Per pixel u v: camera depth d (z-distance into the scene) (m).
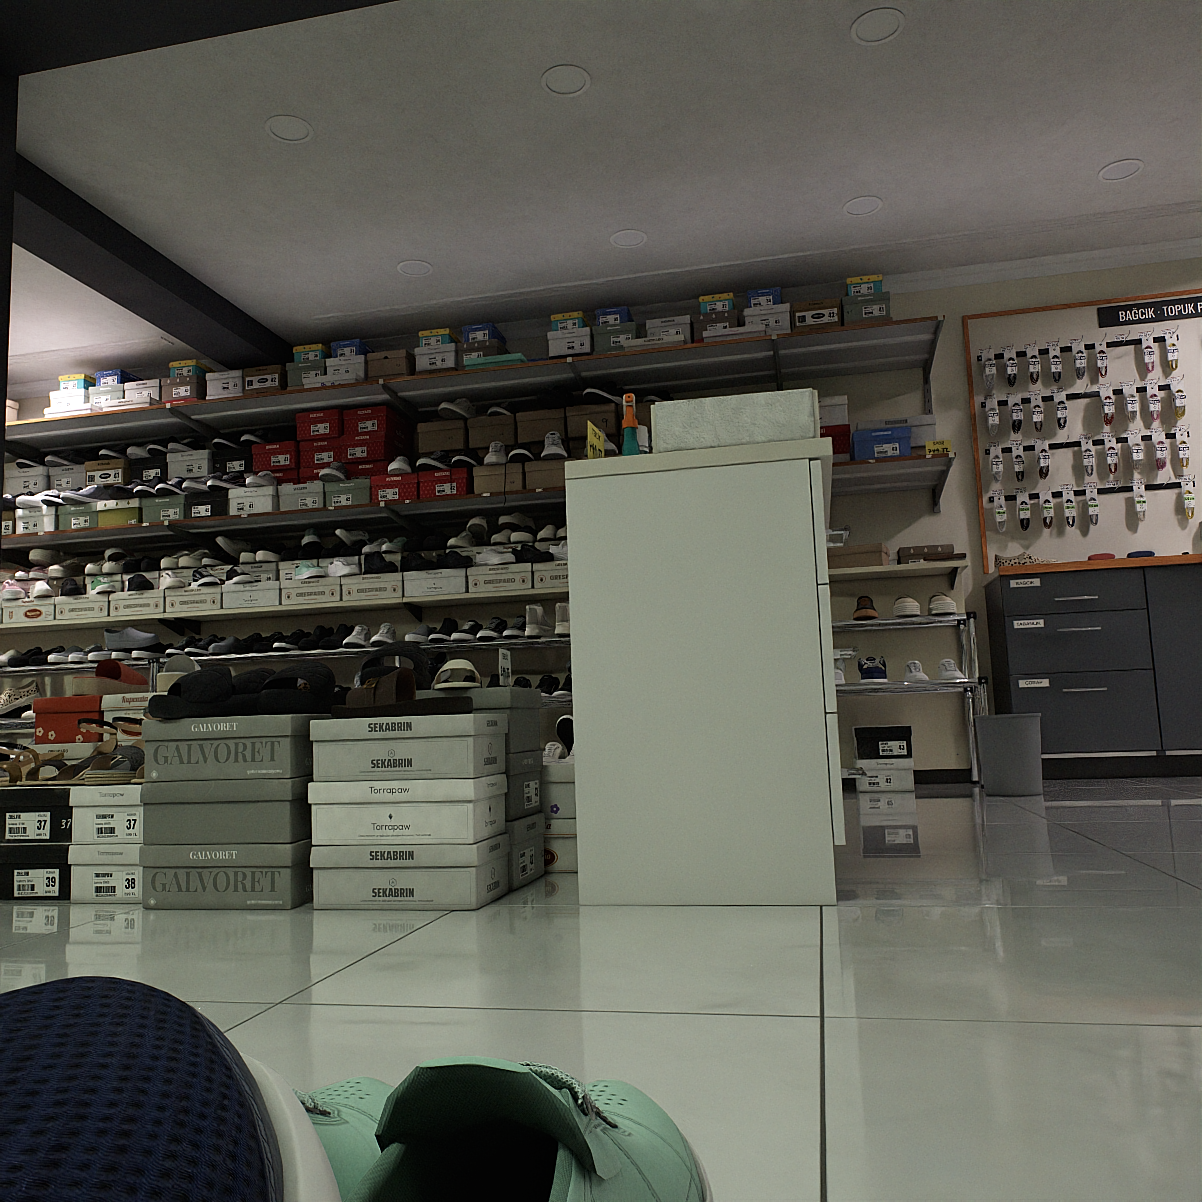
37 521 5.152
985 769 3.528
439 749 1.702
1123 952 1.221
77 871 1.889
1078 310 4.726
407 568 4.602
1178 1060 0.846
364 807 1.718
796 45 3.190
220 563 4.960
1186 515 4.509
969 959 1.215
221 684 1.859
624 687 1.699
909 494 4.817
